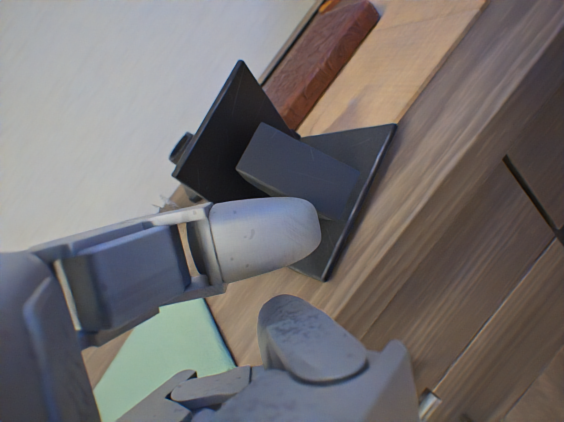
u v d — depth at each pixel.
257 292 0.281
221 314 0.303
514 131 0.214
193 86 0.601
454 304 0.280
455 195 0.213
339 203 0.240
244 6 0.590
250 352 0.249
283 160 0.241
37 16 0.499
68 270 0.086
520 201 0.268
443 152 0.216
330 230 0.239
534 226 0.285
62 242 0.085
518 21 0.229
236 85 0.234
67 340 0.063
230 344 0.271
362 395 0.053
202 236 0.102
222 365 0.258
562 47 0.206
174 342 0.332
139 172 0.613
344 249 0.234
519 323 0.323
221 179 0.250
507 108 0.206
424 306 0.267
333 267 0.227
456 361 0.308
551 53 0.205
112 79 0.555
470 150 0.206
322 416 0.051
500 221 0.268
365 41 0.371
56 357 0.055
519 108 0.209
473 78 0.231
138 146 0.600
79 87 0.543
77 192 0.588
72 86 0.539
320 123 0.347
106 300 0.081
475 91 0.224
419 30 0.304
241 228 0.101
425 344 0.283
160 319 0.382
